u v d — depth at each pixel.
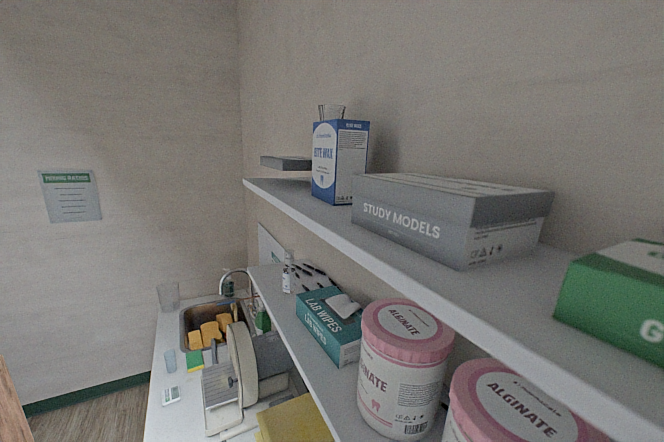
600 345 0.174
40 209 1.639
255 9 1.410
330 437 0.792
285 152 1.224
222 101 1.903
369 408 0.443
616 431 0.135
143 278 1.992
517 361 0.175
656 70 0.267
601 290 0.175
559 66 0.333
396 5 0.555
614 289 0.170
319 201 0.585
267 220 1.614
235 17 1.803
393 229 0.348
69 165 1.642
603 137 0.305
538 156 0.362
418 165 0.546
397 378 0.398
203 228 2.080
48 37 1.463
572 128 0.328
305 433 0.800
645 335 0.161
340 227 0.404
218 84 1.865
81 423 1.876
